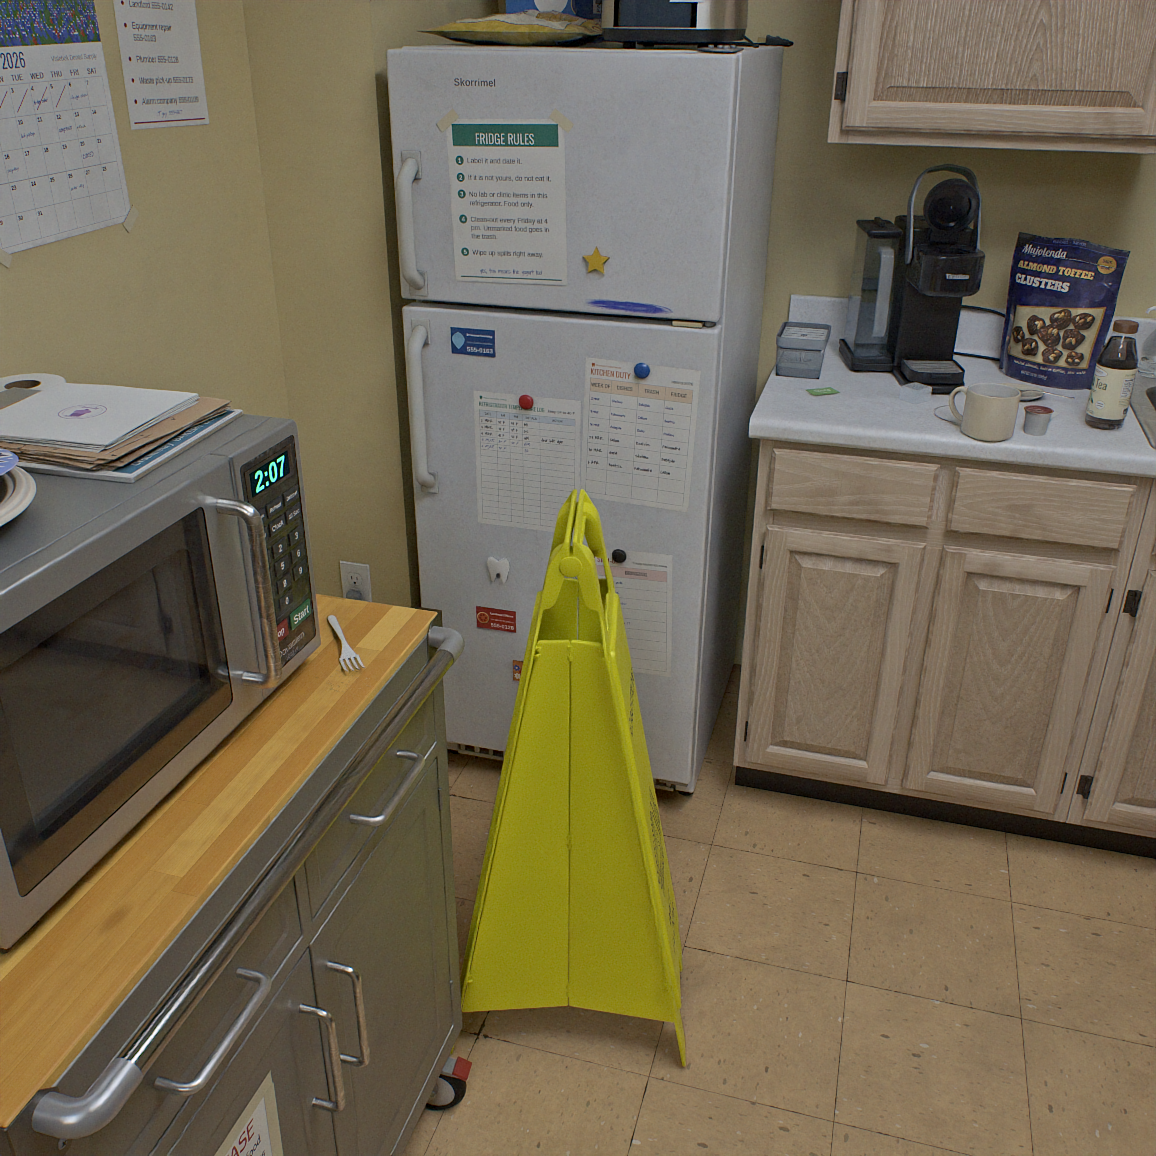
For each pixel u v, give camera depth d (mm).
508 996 1859
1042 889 2275
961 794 2317
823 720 2334
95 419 1121
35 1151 810
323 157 2077
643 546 2196
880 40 2048
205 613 1093
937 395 2235
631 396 2069
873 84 2075
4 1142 783
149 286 1849
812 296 2568
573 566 1513
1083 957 2111
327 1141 1331
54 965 912
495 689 2449
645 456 2112
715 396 2040
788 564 2213
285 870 1034
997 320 2474
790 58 2384
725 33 1873
